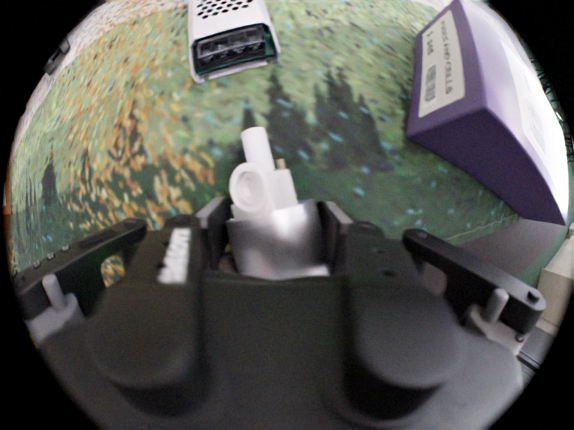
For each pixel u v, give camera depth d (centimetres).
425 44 10.7
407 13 12.2
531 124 6.2
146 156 11.9
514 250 15.3
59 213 11.3
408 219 13.6
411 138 12.7
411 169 13.3
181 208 12.3
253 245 8.7
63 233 11.5
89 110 10.9
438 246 6.0
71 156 11.1
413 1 12.1
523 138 6.2
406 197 13.4
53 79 9.3
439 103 9.3
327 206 10.2
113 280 12.3
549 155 6.6
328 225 9.2
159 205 12.2
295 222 8.8
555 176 6.9
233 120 12.2
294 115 12.5
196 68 11.0
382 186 13.3
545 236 16.4
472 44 5.8
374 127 12.9
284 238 8.7
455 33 7.0
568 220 127.1
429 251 5.8
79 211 11.6
